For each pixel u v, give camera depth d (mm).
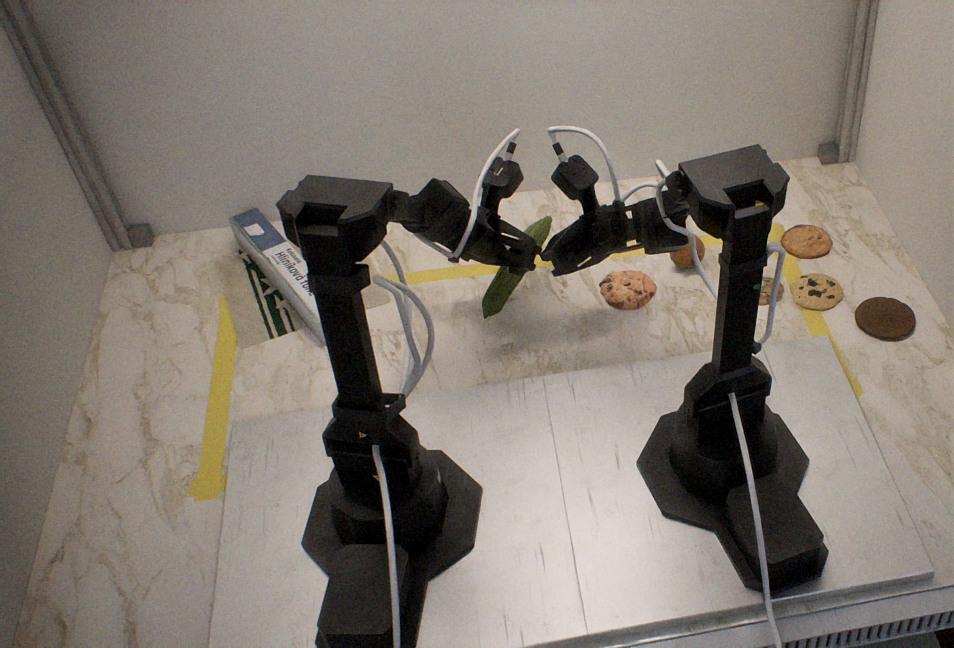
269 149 1629
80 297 1511
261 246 1601
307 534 1255
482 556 1245
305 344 1520
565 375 1456
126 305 1577
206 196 1664
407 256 1661
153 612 1208
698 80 1702
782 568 1193
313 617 1186
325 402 1440
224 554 1245
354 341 1074
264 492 1310
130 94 1521
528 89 1650
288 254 1588
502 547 1254
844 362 1499
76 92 1502
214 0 1452
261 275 1620
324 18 1502
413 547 1233
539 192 1782
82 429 1403
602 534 1268
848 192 1787
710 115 1755
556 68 1634
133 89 1517
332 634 1112
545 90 1657
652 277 1628
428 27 1544
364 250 1022
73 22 1433
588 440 1373
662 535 1268
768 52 1693
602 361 1499
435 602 1201
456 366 1490
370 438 1155
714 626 1200
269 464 1342
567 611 1193
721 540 1252
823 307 1573
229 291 1598
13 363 1279
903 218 1667
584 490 1315
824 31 1687
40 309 1375
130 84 1511
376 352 1509
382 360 1498
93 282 1567
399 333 1537
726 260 1067
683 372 1461
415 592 1199
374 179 1706
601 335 1536
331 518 1272
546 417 1401
